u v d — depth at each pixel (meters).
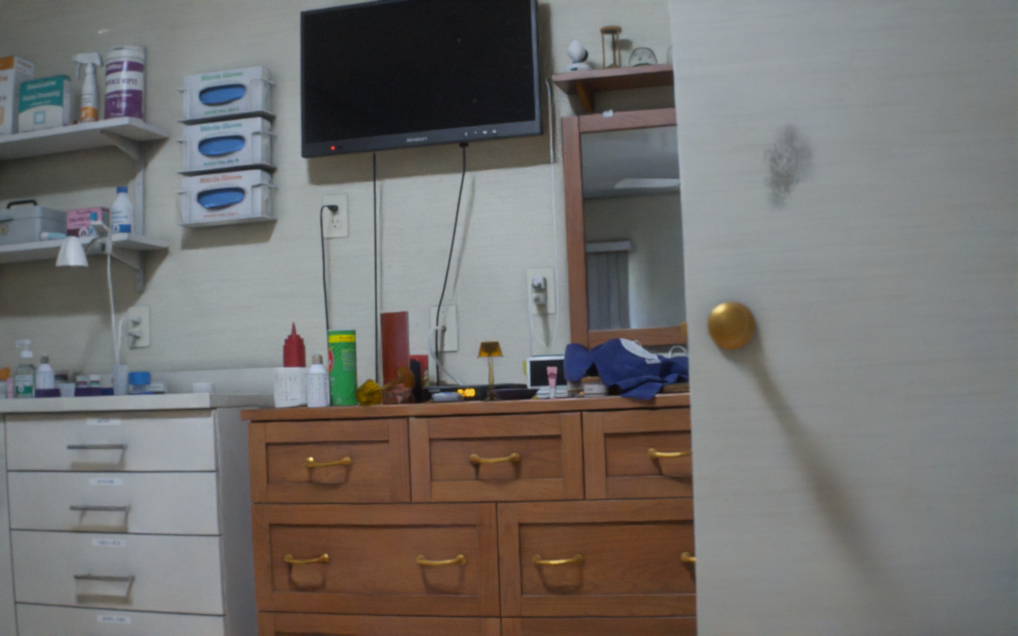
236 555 3.134
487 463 2.838
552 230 3.359
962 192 1.713
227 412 3.143
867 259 1.743
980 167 1.708
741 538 1.767
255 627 3.197
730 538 1.771
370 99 3.391
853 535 1.727
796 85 1.781
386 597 2.923
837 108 1.764
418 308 3.442
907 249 1.730
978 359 1.696
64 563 3.171
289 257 3.547
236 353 3.574
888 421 1.724
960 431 1.697
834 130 1.764
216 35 3.649
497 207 3.401
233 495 3.143
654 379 2.867
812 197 1.768
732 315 1.724
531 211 3.376
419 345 3.436
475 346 3.396
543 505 2.840
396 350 3.098
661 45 3.311
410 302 3.449
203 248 3.619
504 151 3.404
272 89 3.591
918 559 1.702
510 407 2.865
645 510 2.781
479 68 3.318
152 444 3.117
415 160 3.467
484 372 3.386
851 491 1.732
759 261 1.782
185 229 3.638
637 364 2.903
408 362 3.089
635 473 2.799
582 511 2.817
